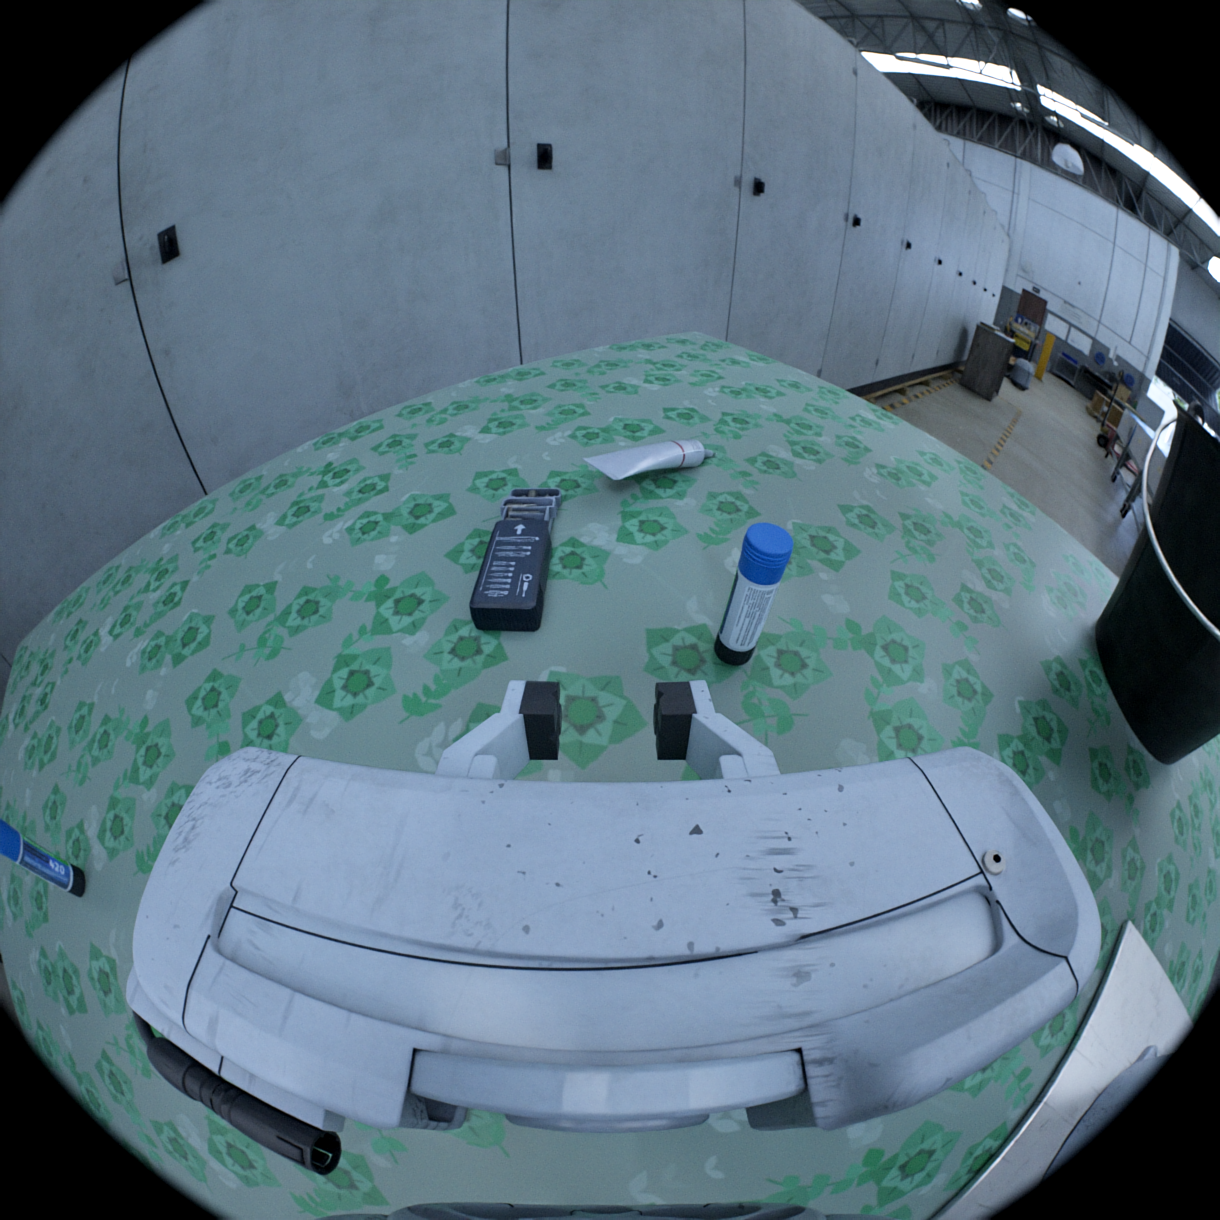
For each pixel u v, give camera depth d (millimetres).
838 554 357
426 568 343
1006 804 67
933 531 387
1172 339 3853
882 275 1713
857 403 606
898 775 82
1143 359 4347
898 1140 70
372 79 340
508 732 114
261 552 363
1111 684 243
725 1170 82
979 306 3140
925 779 80
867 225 1394
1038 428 3014
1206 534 111
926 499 427
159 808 189
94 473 465
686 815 79
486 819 78
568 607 316
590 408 537
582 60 493
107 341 355
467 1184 73
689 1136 101
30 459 313
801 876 65
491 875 67
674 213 951
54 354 263
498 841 73
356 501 411
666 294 1136
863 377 2230
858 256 1507
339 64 271
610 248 938
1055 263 5333
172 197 275
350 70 297
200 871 54
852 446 497
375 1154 76
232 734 237
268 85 222
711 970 53
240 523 399
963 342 3317
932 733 242
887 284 1793
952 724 245
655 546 359
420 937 55
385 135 461
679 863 70
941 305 2427
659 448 398
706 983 51
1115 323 4658
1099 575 355
